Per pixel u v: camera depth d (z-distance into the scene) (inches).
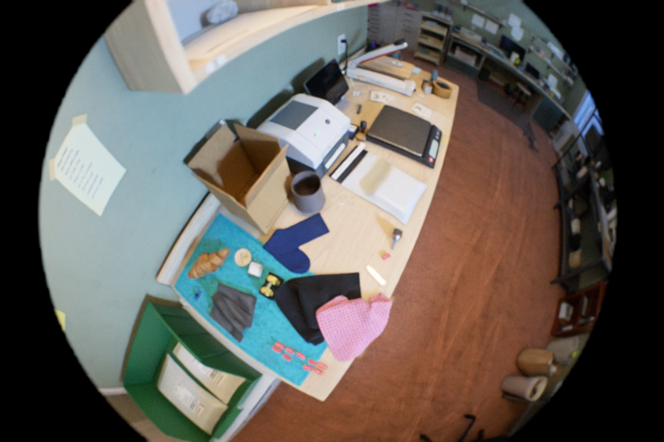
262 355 18.69
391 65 35.59
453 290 53.09
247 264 22.89
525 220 59.90
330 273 22.42
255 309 20.84
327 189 26.50
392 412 38.99
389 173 25.78
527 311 45.66
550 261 51.37
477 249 57.40
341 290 21.10
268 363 18.31
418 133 28.03
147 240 18.00
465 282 53.63
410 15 86.78
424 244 59.40
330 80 29.31
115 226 13.18
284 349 19.00
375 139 28.30
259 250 23.54
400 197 24.48
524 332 42.53
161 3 2.33
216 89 18.21
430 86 34.74
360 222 24.60
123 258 14.93
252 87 22.71
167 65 4.91
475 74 94.24
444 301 52.08
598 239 22.60
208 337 23.01
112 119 9.03
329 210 25.36
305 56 27.45
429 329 49.22
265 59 21.47
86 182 8.51
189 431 13.61
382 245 23.39
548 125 77.08
